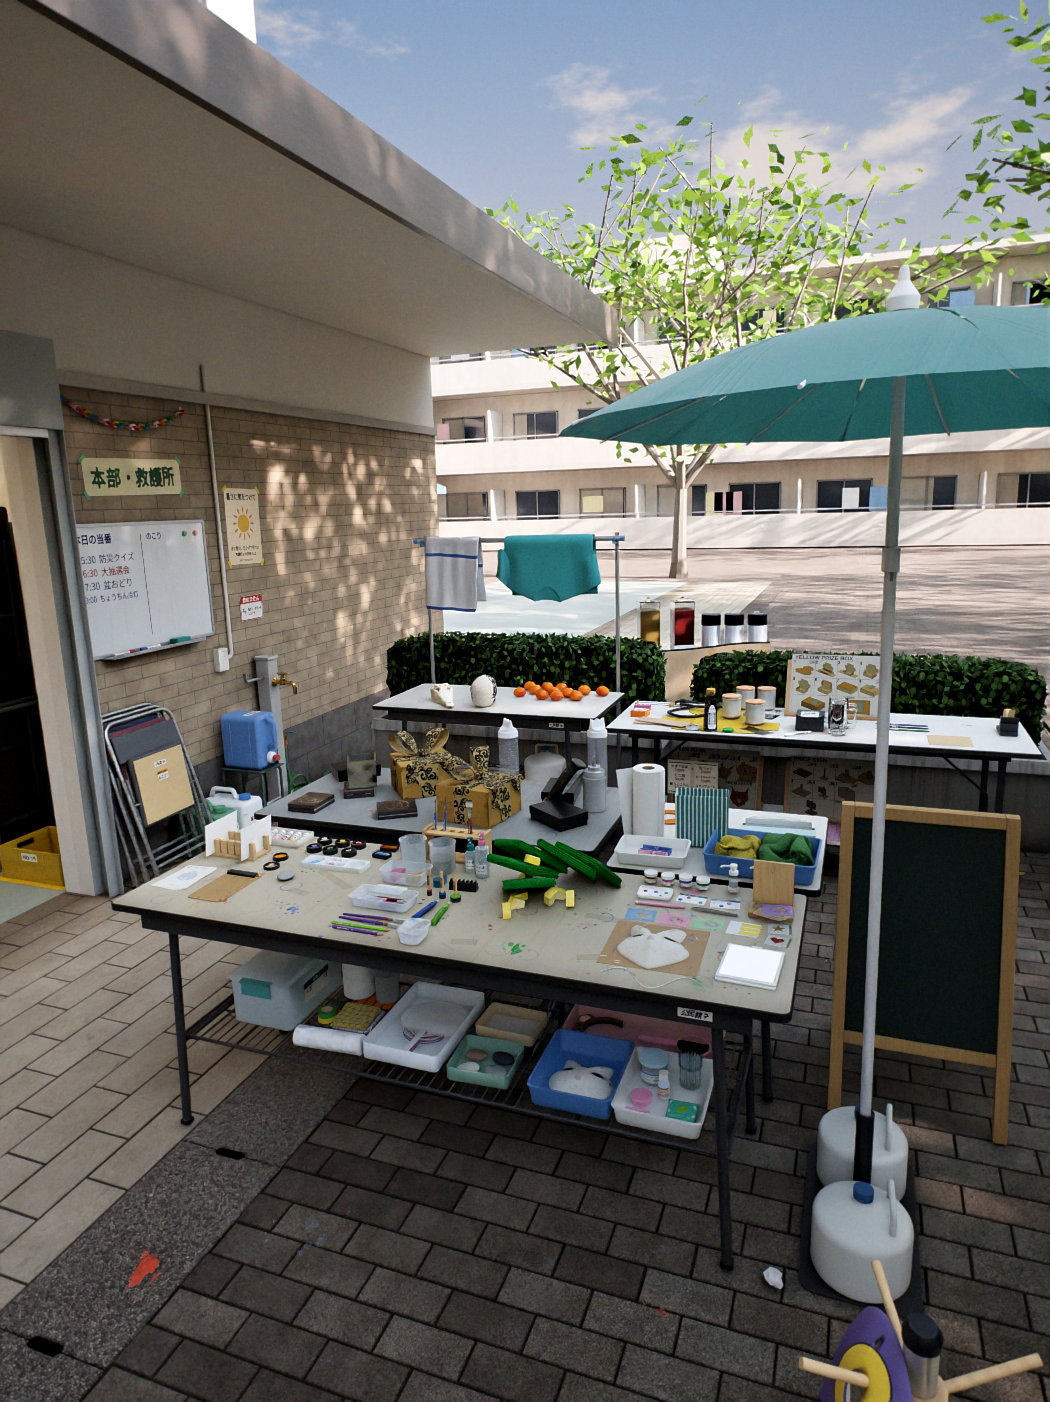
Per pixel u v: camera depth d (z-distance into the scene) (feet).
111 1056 9.600
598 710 14.245
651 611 18.369
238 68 8.451
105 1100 8.880
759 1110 8.445
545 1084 7.452
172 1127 8.459
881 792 6.365
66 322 12.730
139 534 14.127
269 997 8.275
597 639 16.723
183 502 15.058
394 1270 6.807
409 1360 6.075
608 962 6.696
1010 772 14.074
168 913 7.765
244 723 15.676
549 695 15.313
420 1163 7.894
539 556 15.403
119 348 13.647
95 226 11.949
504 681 17.119
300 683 18.462
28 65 7.659
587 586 15.129
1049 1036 9.449
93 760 13.156
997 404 7.102
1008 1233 6.962
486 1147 8.067
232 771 15.979
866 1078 6.827
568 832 9.009
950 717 13.655
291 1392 5.878
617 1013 8.297
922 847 8.220
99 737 13.214
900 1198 7.266
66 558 12.550
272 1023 8.375
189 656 15.359
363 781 10.315
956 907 8.102
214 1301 6.575
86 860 13.585
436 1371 5.992
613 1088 7.347
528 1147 8.053
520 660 16.937
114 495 13.663
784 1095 8.645
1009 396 6.940
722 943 6.935
